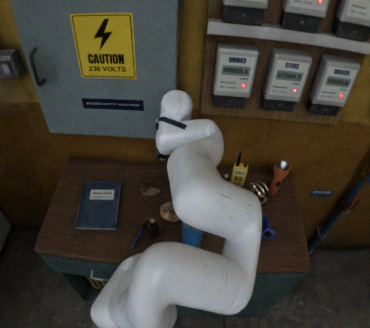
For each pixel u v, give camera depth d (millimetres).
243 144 1192
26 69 982
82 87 863
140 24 715
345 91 893
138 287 338
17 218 1793
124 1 671
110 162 1294
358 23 726
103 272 1055
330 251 1836
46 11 689
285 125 1106
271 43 857
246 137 1164
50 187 1497
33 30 728
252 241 412
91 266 1021
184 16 832
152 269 339
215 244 1029
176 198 416
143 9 685
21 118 1155
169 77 825
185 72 972
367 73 909
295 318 1524
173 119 658
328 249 1850
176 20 703
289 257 992
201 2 798
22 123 1175
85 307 1545
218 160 580
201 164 456
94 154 1287
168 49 763
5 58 904
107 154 1282
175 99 670
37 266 1699
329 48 847
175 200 418
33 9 684
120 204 1138
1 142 1269
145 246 1015
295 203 1163
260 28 793
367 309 1528
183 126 644
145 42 751
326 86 887
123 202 1146
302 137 1144
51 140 1240
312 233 1691
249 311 1359
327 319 1506
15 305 1502
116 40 749
